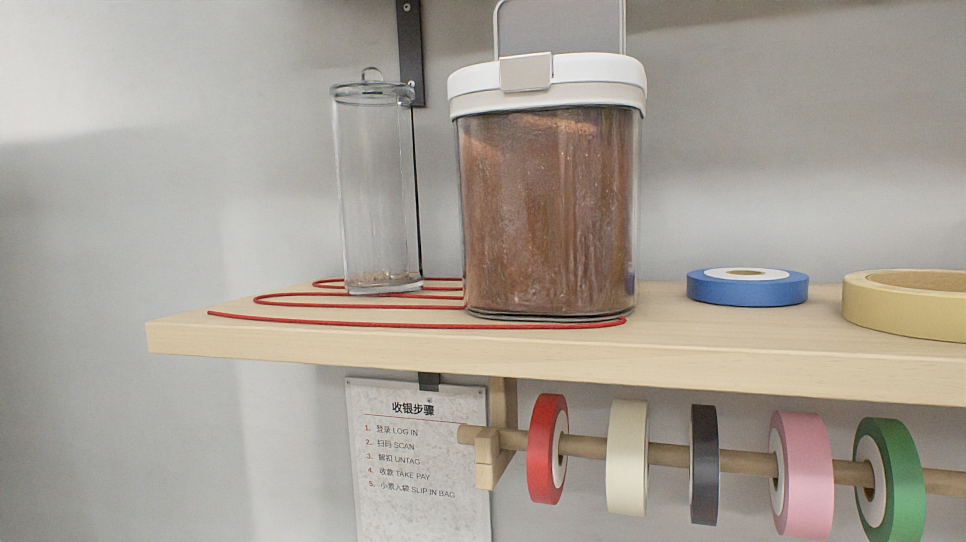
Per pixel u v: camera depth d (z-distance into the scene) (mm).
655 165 490
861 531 488
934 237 438
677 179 486
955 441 456
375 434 614
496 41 423
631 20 477
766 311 365
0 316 775
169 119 637
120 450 746
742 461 384
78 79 667
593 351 306
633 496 376
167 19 616
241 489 694
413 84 536
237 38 594
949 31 414
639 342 302
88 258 708
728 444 509
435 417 588
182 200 649
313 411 642
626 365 302
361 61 556
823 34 438
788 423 367
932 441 460
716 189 478
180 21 611
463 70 345
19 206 730
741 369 285
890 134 435
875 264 452
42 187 712
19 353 775
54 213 713
